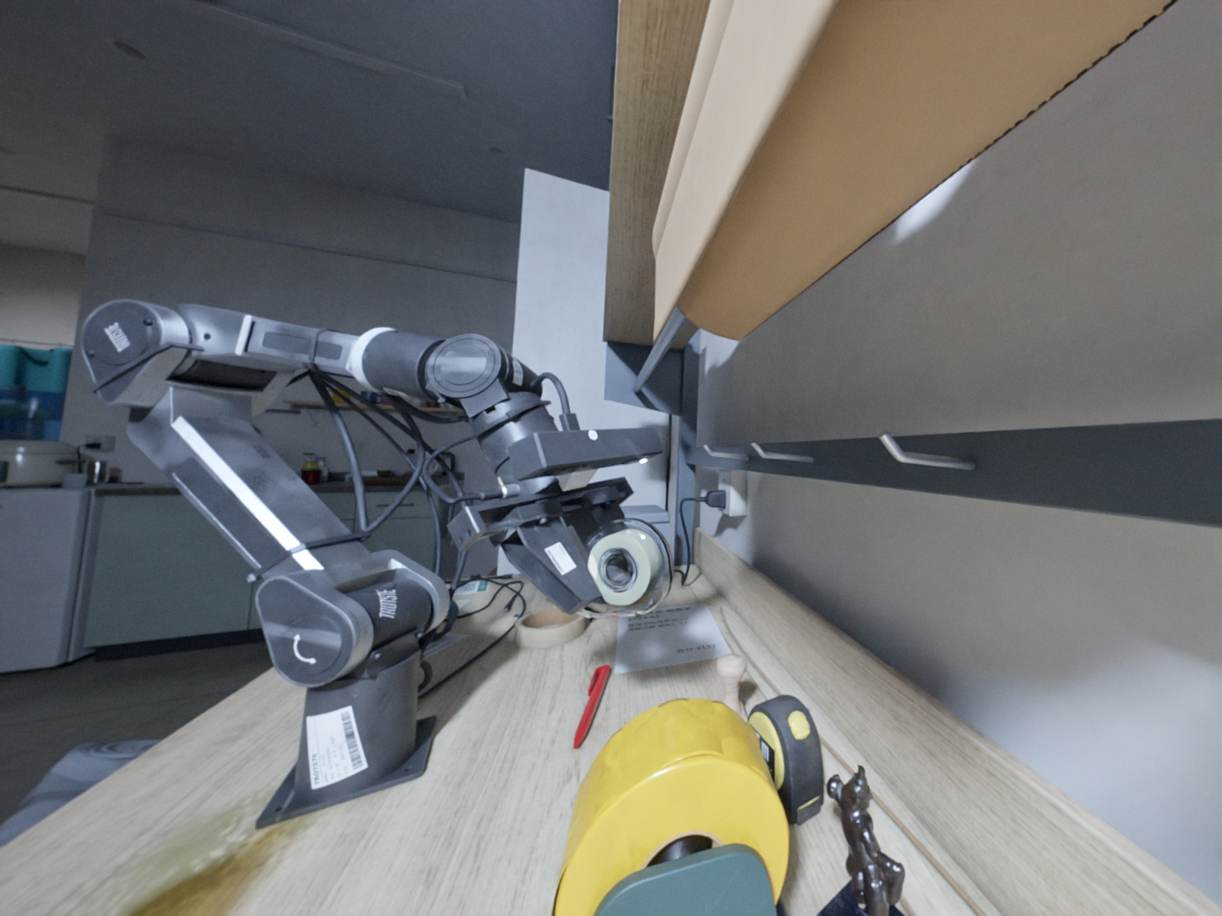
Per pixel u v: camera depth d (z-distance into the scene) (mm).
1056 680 258
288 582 311
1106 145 247
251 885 255
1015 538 288
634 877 168
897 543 399
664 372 1036
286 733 390
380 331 354
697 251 164
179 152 2522
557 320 1502
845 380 497
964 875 270
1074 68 93
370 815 305
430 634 390
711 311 274
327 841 284
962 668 323
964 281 340
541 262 1489
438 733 394
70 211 3215
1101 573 238
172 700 1717
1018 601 284
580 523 359
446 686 473
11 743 1455
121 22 1763
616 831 173
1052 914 220
